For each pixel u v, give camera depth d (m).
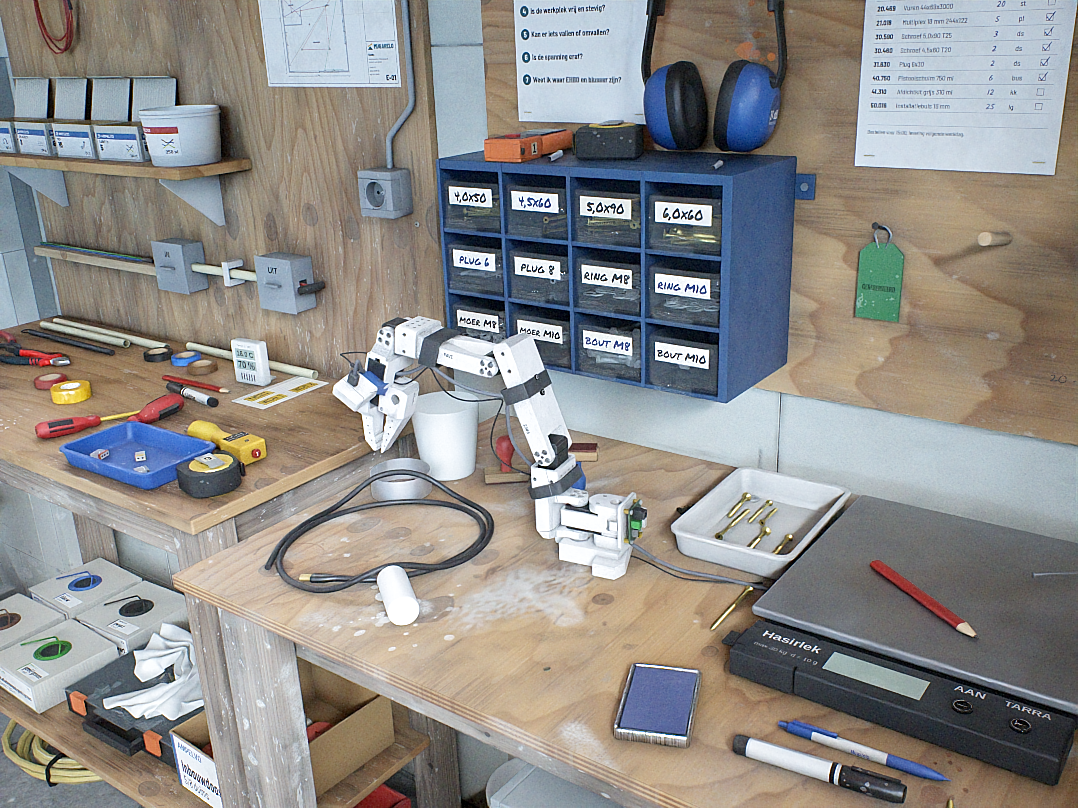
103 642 2.095
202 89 1.828
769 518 1.262
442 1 1.487
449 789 1.937
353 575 1.177
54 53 2.061
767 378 1.342
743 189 1.127
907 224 1.176
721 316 1.160
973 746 0.839
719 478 1.384
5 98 2.217
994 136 1.093
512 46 1.418
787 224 1.239
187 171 1.710
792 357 1.311
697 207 1.138
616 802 0.967
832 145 1.199
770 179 1.178
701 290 1.167
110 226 2.130
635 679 0.952
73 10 1.981
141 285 2.129
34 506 2.556
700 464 1.429
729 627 1.047
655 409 1.484
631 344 1.246
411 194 1.608
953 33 1.086
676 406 1.461
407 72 1.528
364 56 1.581
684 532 1.168
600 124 1.252
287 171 1.763
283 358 1.925
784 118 1.223
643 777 0.845
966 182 1.125
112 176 2.072
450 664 1.005
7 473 1.701
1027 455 1.194
